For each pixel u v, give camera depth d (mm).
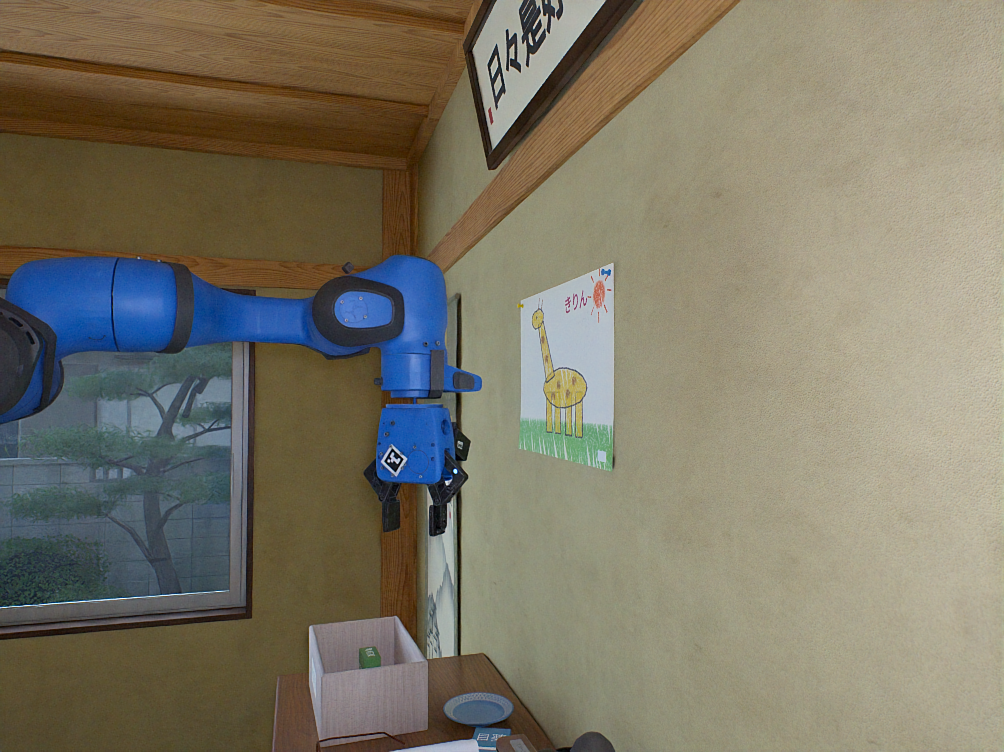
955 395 421
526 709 1198
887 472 469
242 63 1752
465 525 1644
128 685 2133
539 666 1136
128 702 2132
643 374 802
